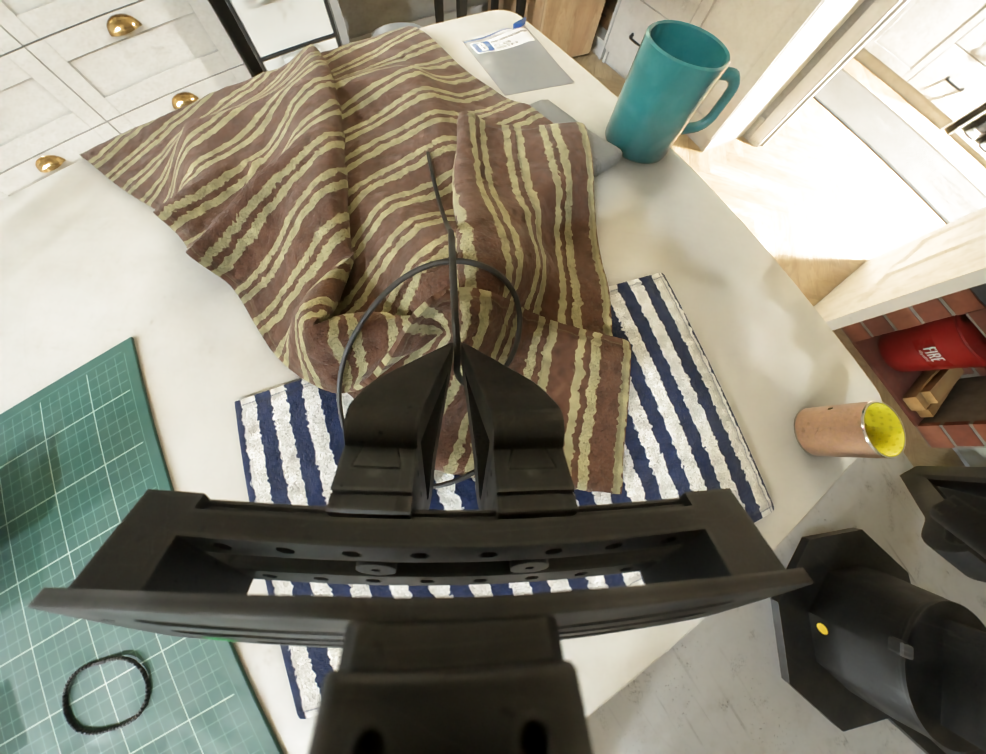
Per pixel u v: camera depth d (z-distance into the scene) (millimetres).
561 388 209
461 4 1024
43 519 172
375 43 316
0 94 633
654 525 61
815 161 1390
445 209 222
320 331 164
